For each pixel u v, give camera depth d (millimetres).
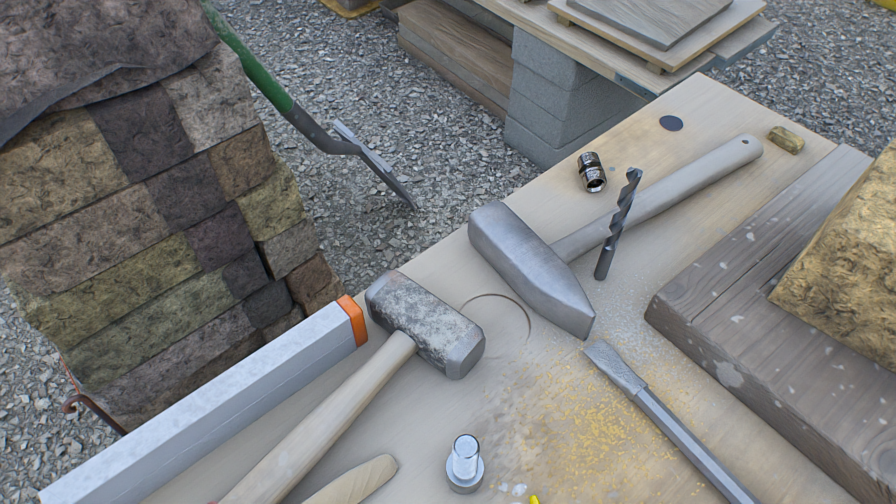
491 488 474
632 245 633
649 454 492
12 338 1403
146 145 825
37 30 682
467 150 1829
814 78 2063
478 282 602
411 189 1720
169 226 937
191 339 1147
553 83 1550
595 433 502
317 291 1333
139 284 980
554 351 552
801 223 593
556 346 556
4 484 1195
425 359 537
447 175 1759
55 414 1290
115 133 786
